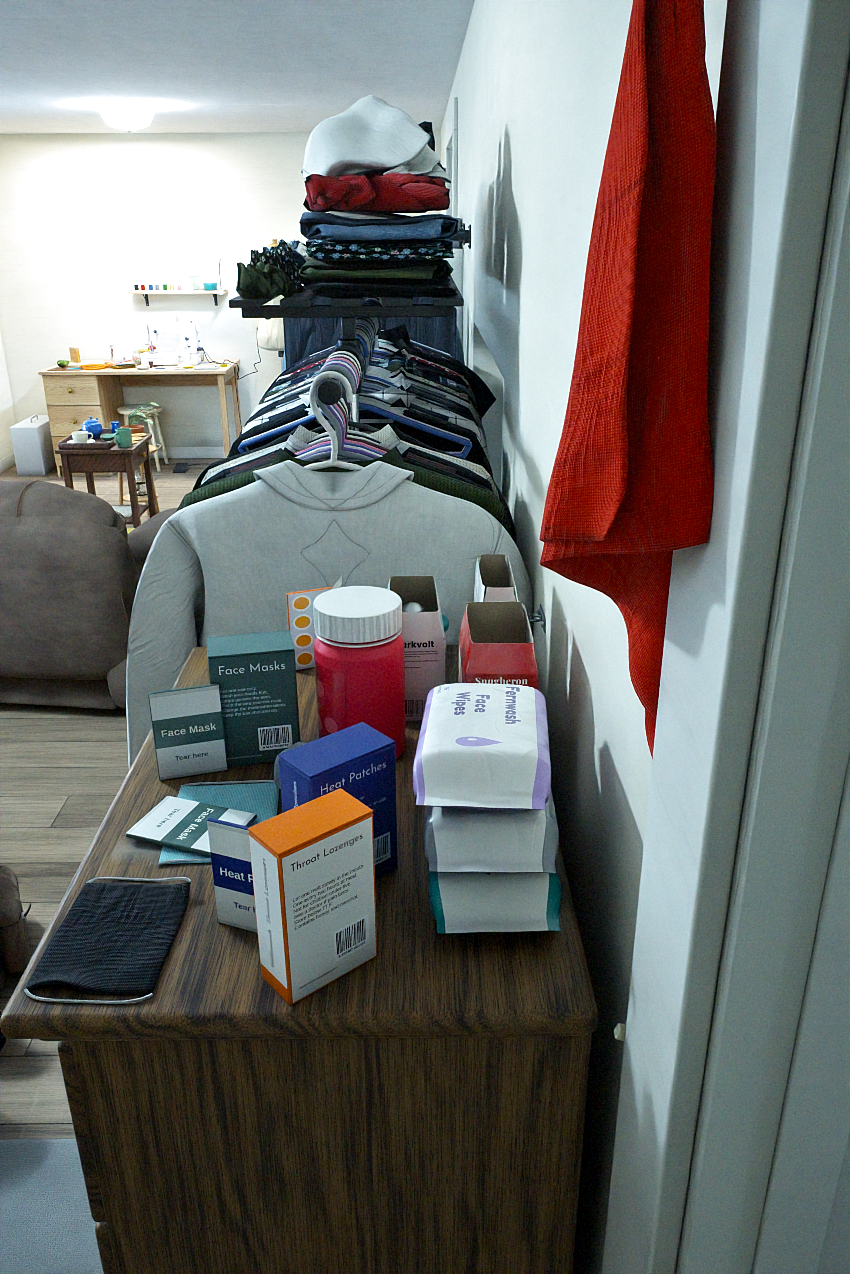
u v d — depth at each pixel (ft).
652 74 1.423
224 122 19.788
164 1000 2.346
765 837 1.529
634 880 2.376
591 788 2.973
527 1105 2.511
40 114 18.039
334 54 11.522
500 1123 2.535
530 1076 2.471
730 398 1.425
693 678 1.631
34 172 22.466
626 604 1.948
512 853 2.440
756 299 1.312
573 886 3.347
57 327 23.815
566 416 1.673
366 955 2.451
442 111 17.936
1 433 23.837
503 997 2.349
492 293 6.834
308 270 5.095
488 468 5.778
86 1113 2.510
